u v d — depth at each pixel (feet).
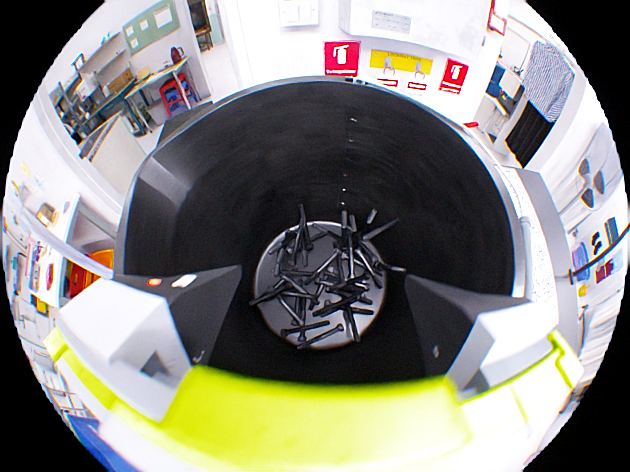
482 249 0.491
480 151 0.492
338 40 1.278
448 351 0.183
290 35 1.206
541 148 2.628
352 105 0.707
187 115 3.656
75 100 3.048
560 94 1.246
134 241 0.443
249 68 1.444
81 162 1.700
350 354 0.869
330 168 0.996
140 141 6.740
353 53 1.404
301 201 1.183
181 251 0.649
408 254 0.959
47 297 1.096
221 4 0.930
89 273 2.966
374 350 0.772
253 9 0.903
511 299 0.175
